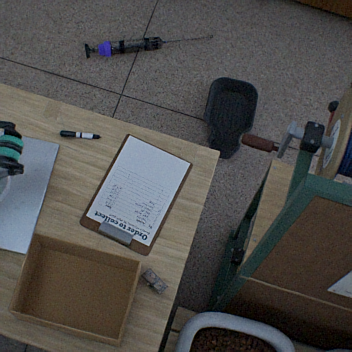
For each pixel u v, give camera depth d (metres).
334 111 1.641
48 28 3.201
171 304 1.935
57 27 3.206
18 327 1.887
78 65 3.143
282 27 3.279
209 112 3.066
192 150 2.100
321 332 2.406
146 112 3.081
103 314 1.910
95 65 3.148
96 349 1.880
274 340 2.181
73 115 2.117
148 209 2.023
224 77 3.078
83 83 3.112
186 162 2.081
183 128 3.064
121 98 3.097
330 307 2.032
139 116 3.072
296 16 3.306
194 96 3.122
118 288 1.938
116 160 2.070
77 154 2.074
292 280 1.881
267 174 2.127
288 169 2.119
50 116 2.111
